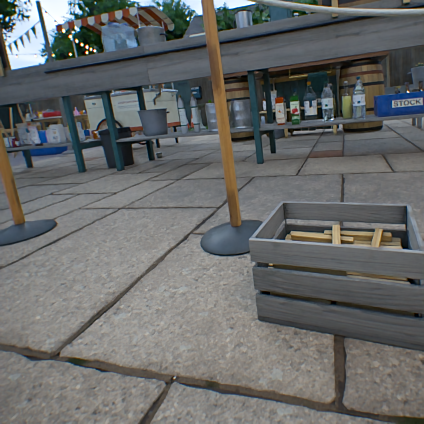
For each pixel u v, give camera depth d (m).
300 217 0.845
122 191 2.038
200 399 0.509
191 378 0.555
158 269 0.949
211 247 1.018
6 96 3.014
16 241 1.305
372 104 3.713
